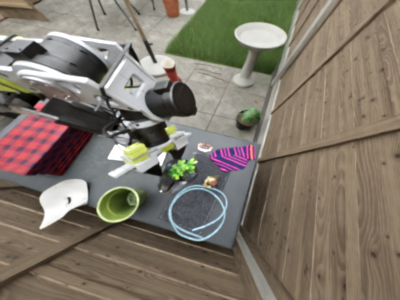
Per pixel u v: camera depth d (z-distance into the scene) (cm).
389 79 31.3
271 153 81.3
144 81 18.0
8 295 24.8
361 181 28.7
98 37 170.7
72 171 51.7
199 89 141.3
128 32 177.0
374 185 26.3
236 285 41.7
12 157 43.9
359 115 35.2
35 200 59.9
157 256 45.2
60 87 13.2
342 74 48.1
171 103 16.4
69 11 192.2
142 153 22.1
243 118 101.4
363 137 30.9
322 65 62.2
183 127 61.0
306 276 31.8
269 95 142.6
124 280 33.7
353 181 30.1
